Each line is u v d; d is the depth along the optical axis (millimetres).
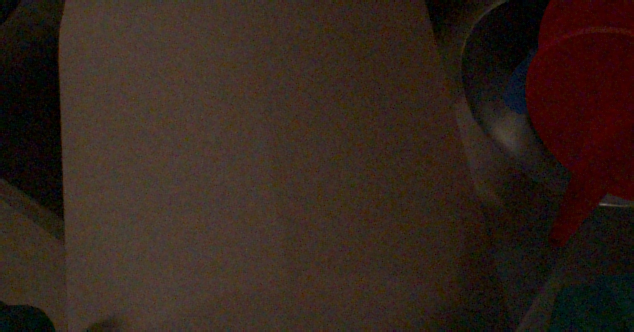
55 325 584
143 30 131
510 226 403
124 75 127
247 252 98
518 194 403
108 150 120
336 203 103
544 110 229
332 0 132
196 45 124
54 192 592
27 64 639
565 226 199
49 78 636
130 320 99
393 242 100
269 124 111
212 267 98
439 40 482
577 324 89
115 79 128
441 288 99
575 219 201
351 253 98
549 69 221
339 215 101
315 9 129
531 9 355
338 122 112
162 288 99
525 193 406
